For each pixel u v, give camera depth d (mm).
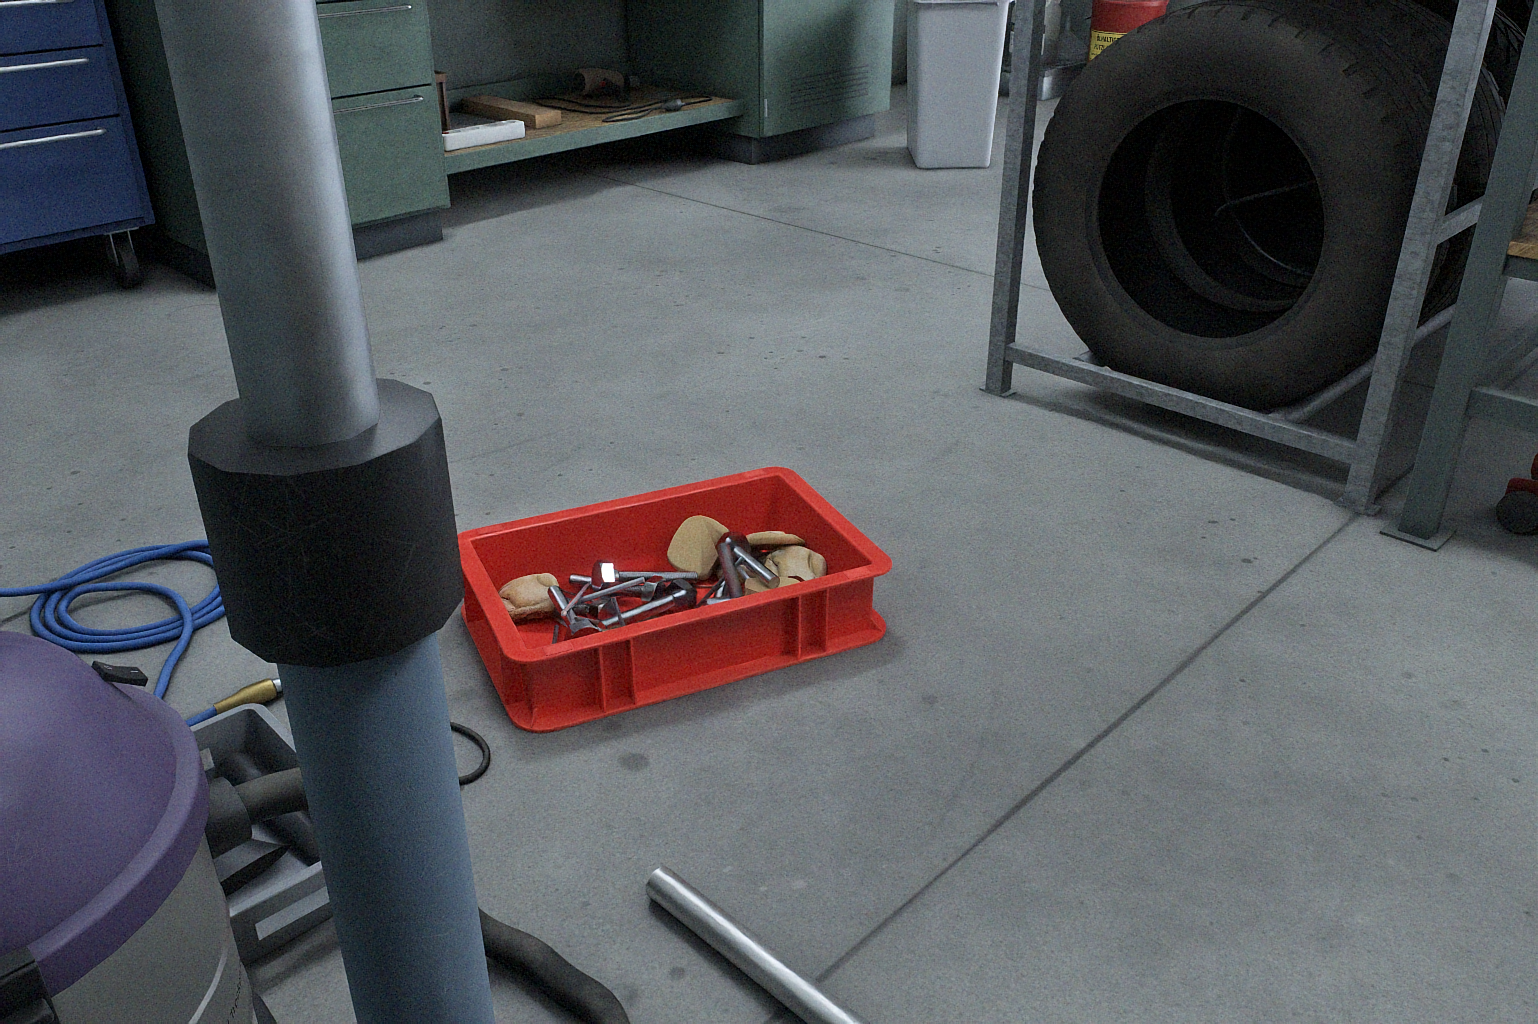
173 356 2564
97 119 2729
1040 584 1751
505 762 1424
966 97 3837
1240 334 2217
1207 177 2385
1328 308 1886
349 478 191
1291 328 1945
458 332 2673
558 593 1631
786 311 2771
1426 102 1810
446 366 2500
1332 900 1228
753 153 3999
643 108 3842
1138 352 2147
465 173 3952
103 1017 736
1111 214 2303
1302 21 1805
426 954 244
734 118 3983
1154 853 1287
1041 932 1196
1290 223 2475
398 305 2832
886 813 1344
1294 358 1952
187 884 800
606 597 1641
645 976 1154
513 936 1149
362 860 231
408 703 220
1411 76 1814
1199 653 1600
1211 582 1751
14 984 663
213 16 166
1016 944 1183
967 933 1196
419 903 238
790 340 2611
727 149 4066
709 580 1761
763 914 1219
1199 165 2402
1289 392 1989
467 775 1392
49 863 702
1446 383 1747
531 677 1457
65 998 710
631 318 2740
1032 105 2110
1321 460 2088
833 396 2347
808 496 1766
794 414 2276
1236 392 2046
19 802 698
